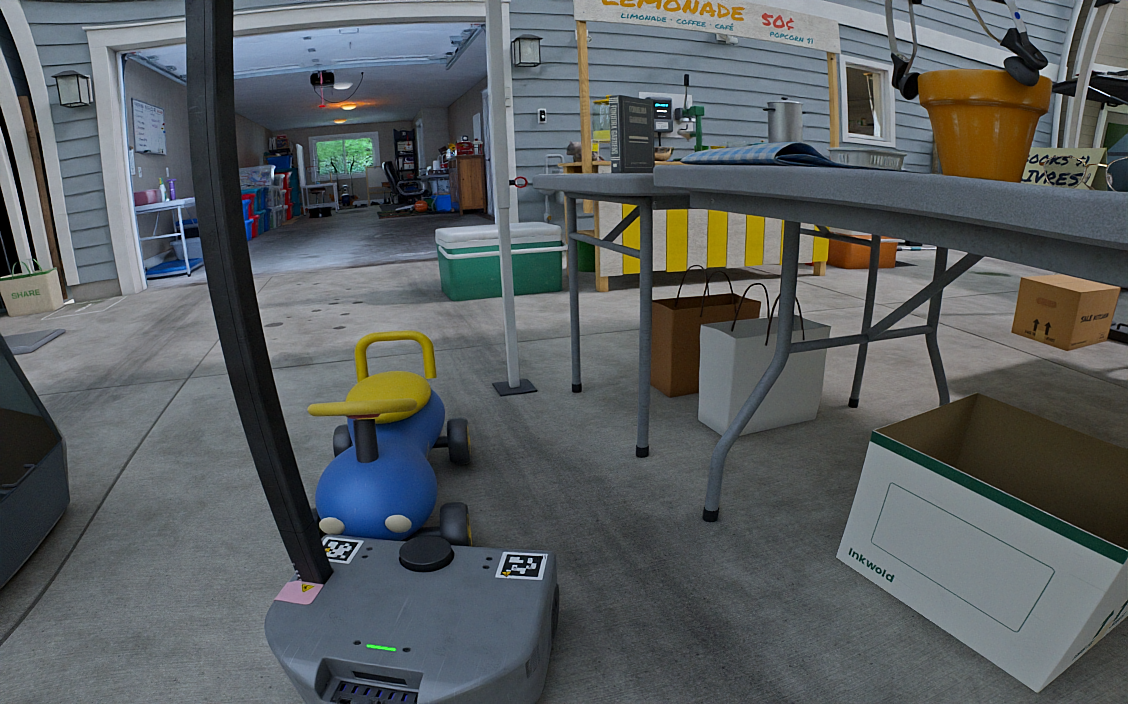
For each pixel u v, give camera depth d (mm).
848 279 3412
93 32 3021
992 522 646
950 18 4885
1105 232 303
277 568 951
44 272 3305
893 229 545
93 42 3044
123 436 1468
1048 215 343
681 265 3192
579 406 1663
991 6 4978
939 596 729
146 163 4821
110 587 838
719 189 778
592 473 1294
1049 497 817
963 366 1855
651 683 700
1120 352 1919
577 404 1677
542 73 4104
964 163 501
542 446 1429
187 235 5574
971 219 418
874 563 857
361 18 3569
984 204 399
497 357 2109
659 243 3108
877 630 746
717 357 1423
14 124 3061
